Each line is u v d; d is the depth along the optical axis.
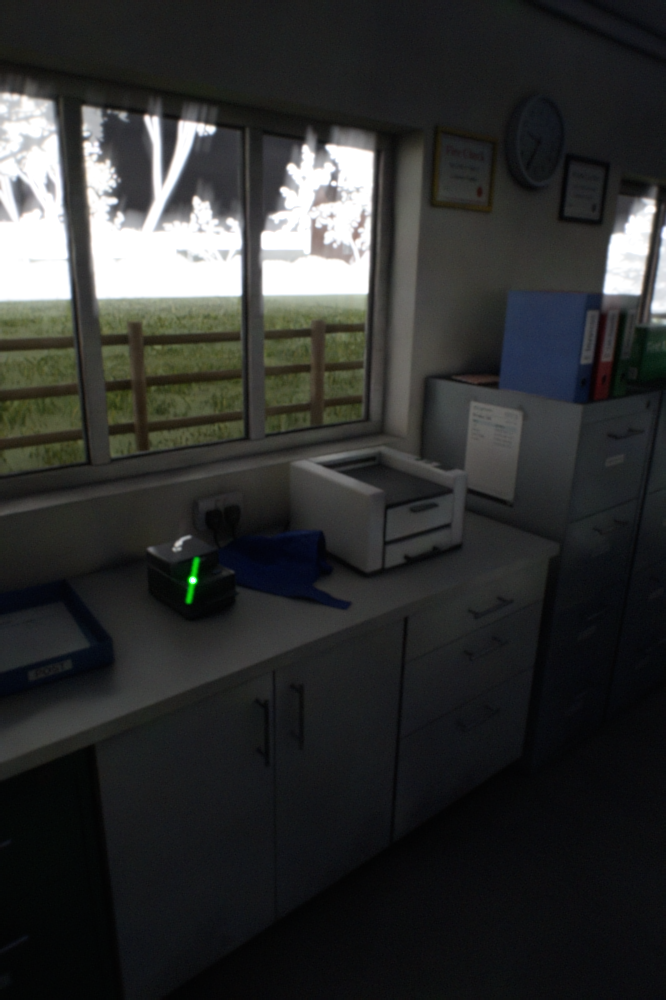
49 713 1.229
